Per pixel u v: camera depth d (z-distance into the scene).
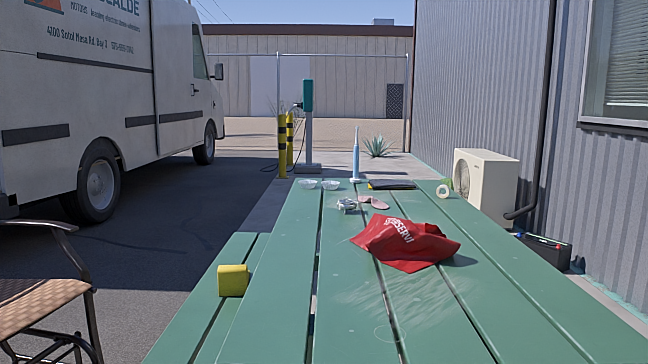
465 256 1.048
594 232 2.613
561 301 0.807
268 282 0.887
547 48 3.013
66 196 3.292
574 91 2.883
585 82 2.658
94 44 3.390
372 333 0.696
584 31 2.734
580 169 2.791
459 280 0.906
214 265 1.701
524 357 0.626
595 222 2.602
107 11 3.572
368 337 0.684
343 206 1.418
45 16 2.757
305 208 1.494
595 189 2.637
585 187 2.712
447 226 1.299
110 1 3.612
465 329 0.708
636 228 2.222
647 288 2.130
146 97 4.434
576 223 2.845
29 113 2.642
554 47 3.130
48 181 2.853
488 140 4.466
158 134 4.694
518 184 3.748
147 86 4.451
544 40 3.260
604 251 2.503
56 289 1.343
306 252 1.065
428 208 1.515
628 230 2.316
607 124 2.459
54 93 2.894
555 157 3.139
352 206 1.420
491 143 4.437
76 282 1.398
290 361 0.617
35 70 2.684
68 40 3.033
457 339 0.678
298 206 1.520
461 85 5.473
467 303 0.801
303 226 1.283
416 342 0.670
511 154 3.934
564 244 2.735
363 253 1.063
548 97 3.081
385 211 1.467
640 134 2.175
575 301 0.806
